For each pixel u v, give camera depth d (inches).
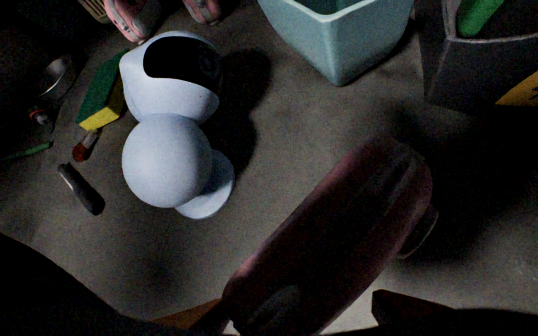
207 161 5.80
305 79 8.19
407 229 2.72
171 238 7.30
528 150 5.32
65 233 8.85
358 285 2.62
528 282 4.39
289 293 2.39
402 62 7.50
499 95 5.01
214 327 2.83
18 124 14.93
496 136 5.69
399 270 5.37
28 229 9.77
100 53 14.68
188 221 7.36
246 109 8.33
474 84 5.05
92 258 7.88
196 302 6.35
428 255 5.27
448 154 6.01
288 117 7.79
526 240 4.64
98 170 9.47
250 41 9.69
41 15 14.57
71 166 10.40
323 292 2.54
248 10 10.78
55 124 12.95
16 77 14.99
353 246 2.53
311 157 7.11
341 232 2.63
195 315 2.74
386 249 2.64
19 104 15.23
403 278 5.26
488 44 4.05
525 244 4.62
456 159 5.88
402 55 7.61
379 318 2.83
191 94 5.47
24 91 15.37
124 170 5.17
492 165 5.46
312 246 2.65
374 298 3.19
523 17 5.30
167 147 5.00
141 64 4.92
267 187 7.12
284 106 7.98
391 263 5.50
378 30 5.26
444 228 5.37
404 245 2.95
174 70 5.07
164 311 6.44
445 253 5.12
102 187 9.00
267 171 7.30
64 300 45.98
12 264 55.41
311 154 7.14
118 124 10.14
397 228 2.64
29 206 10.48
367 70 7.72
